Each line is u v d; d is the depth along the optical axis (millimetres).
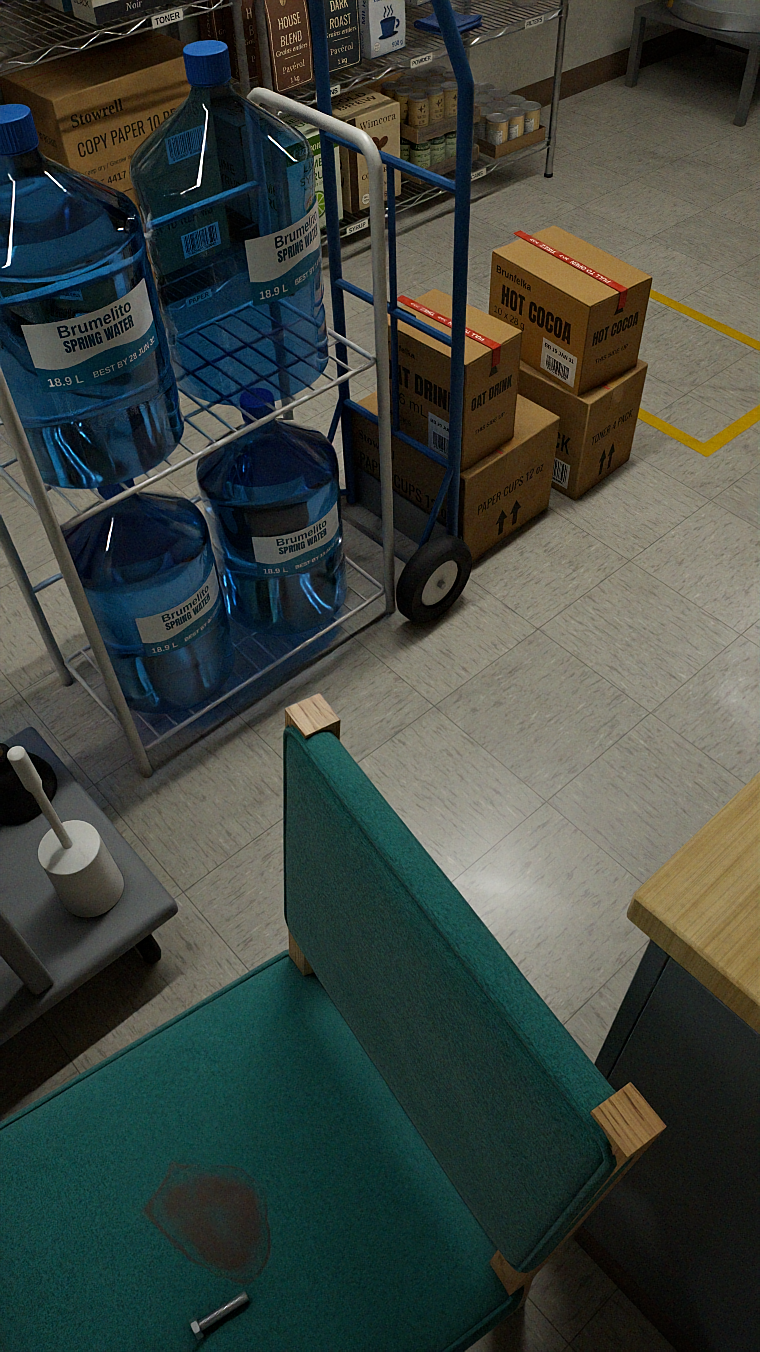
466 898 1708
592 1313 1310
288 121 2797
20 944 1342
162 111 2505
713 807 1809
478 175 3196
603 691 1986
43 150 2475
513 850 1764
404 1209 970
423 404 1976
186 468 2466
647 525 2291
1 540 1707
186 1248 956
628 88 3954
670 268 3027
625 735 1916
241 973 1632
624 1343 1286
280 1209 976
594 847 1764
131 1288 932
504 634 2089
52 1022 1586
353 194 2969
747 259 3055
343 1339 897
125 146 2491
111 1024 1582
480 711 1962
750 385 2630
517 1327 1302
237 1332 902
